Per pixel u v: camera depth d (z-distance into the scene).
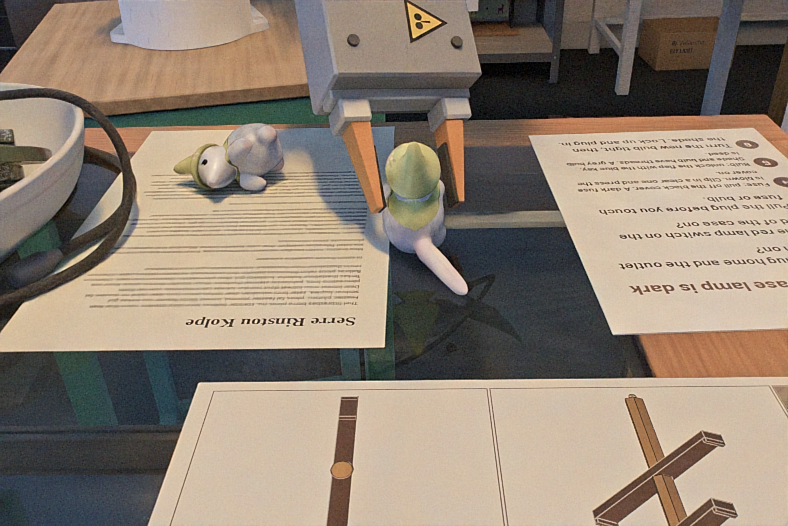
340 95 0.358
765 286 0.336
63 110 0.422
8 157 0.342
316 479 0.249
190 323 0.325
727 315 0.319
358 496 0.243
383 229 0.379
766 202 0.402
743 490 0.241
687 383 0.284
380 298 0.337
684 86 3.268
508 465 0.252
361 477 0.250
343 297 0.339
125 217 0.383
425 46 0.365
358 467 0.253
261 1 1.034
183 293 0.345
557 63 3.296
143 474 0.685
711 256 0.358
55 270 0.365
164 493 0.246
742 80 3.311
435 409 0.276
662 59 3.429
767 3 3.651
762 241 0.368
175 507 0.241
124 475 0.682
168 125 0.740
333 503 0.241
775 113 2.102
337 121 0.360
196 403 0.282
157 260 0.370
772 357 0.296
